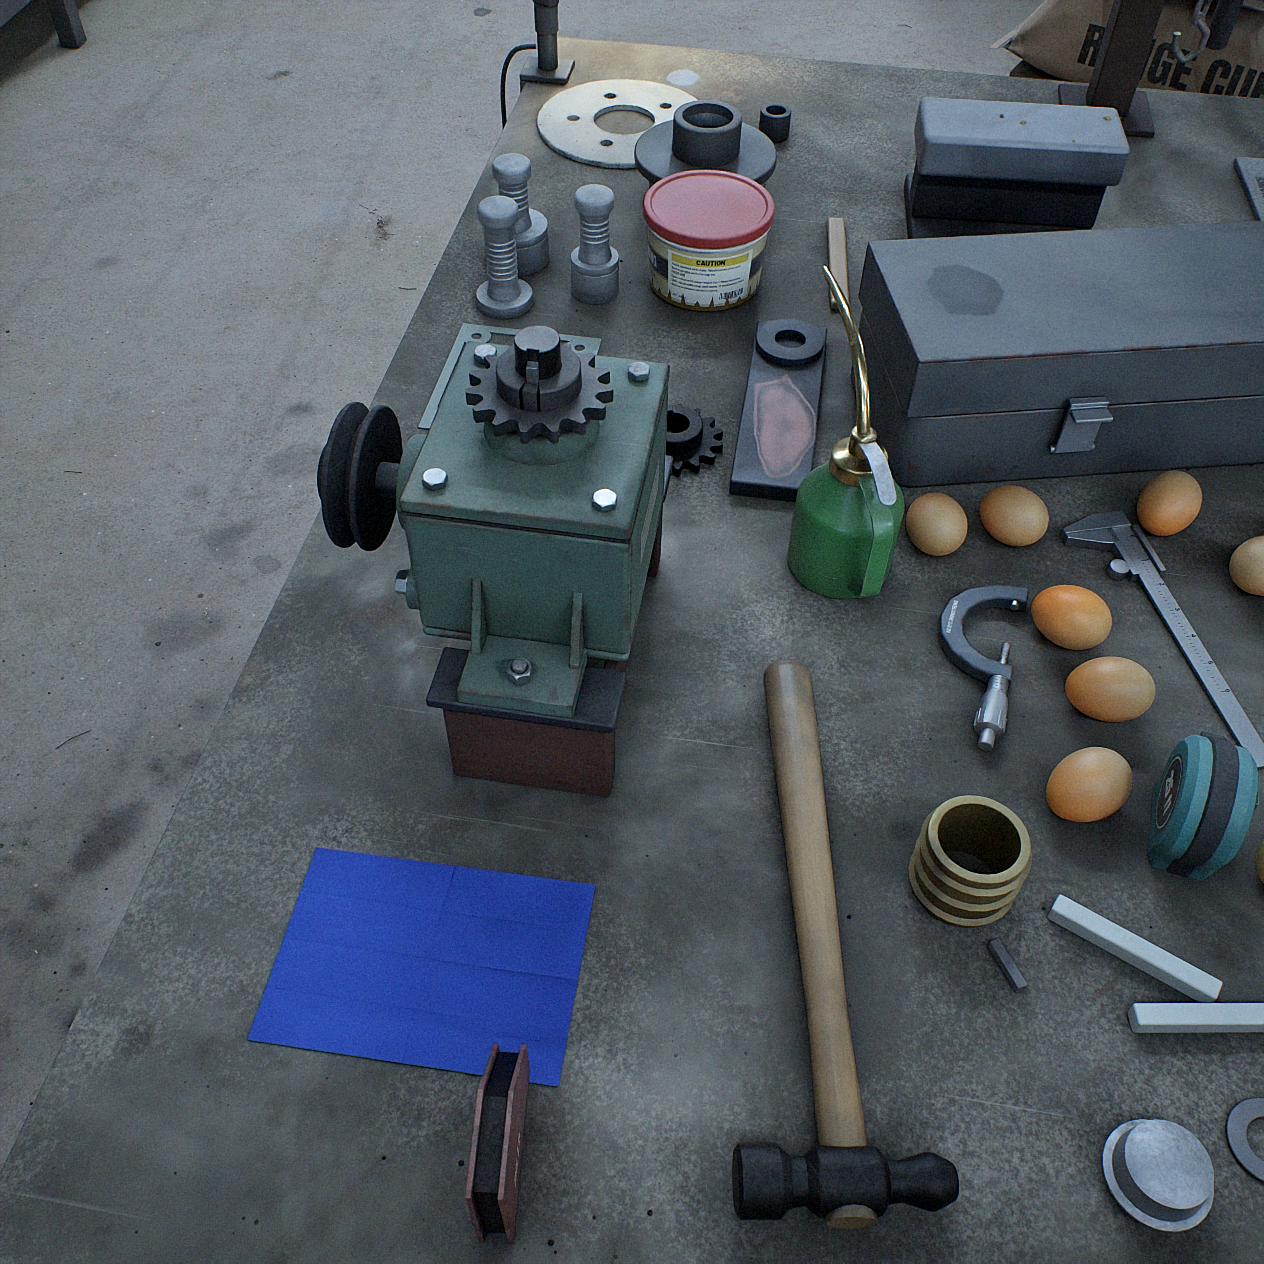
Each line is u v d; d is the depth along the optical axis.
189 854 0.774
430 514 0.684
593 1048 0.696
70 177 2.832
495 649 0.747
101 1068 0.685
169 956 0.729
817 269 1.207
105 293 2.536
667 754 0.828
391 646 0.887
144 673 1.887
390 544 0.954
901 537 0.965
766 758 0.827
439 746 0.830
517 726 0.759
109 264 2.605
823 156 1.350
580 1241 0.630
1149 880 0.770
